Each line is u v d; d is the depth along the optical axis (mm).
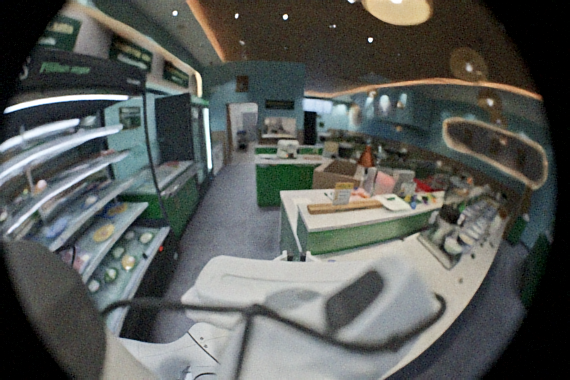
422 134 4821
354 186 1635
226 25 1868
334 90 7538
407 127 5630
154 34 1230
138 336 502
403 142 6046
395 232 797
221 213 2545
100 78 376
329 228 673
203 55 2988
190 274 1400
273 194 2659
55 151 353
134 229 1291
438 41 906
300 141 5277
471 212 804
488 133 1672
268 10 1501
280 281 133
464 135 2730
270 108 4699
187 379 232
